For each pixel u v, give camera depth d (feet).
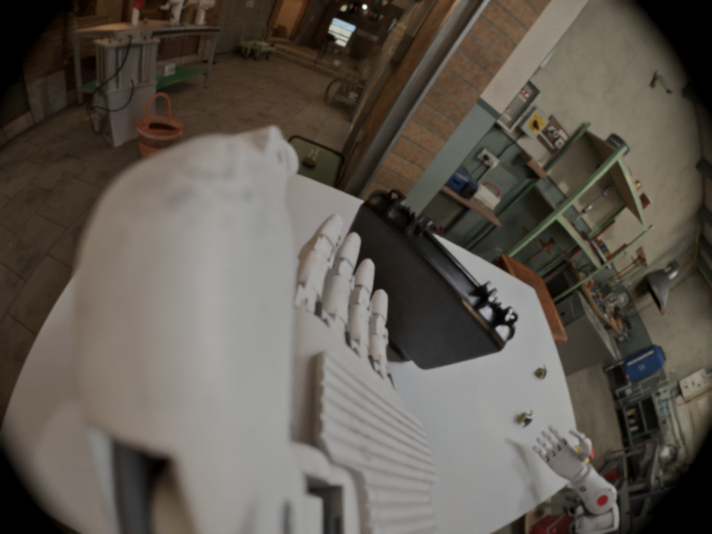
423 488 0.174
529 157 4.253
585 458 0.941
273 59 16.764
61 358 0.559
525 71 1.541
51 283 2.078
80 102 4.056
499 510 0.952
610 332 6.980
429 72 1.920
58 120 3.384
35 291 1.834
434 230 5.705
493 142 4.496
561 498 3.480
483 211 4.638
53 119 3.281
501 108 1.916
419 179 2.753
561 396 1.958
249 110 7.949
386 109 3.667
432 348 0.941
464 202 4.388
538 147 4.307
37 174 2.496
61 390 0.495
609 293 7.144
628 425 6.878
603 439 5.941
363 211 0.800
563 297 8.845
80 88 3.674
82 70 3.607
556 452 1.124
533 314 2.658
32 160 2.483
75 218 2.788
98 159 3.656
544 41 1.235
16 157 2.155
